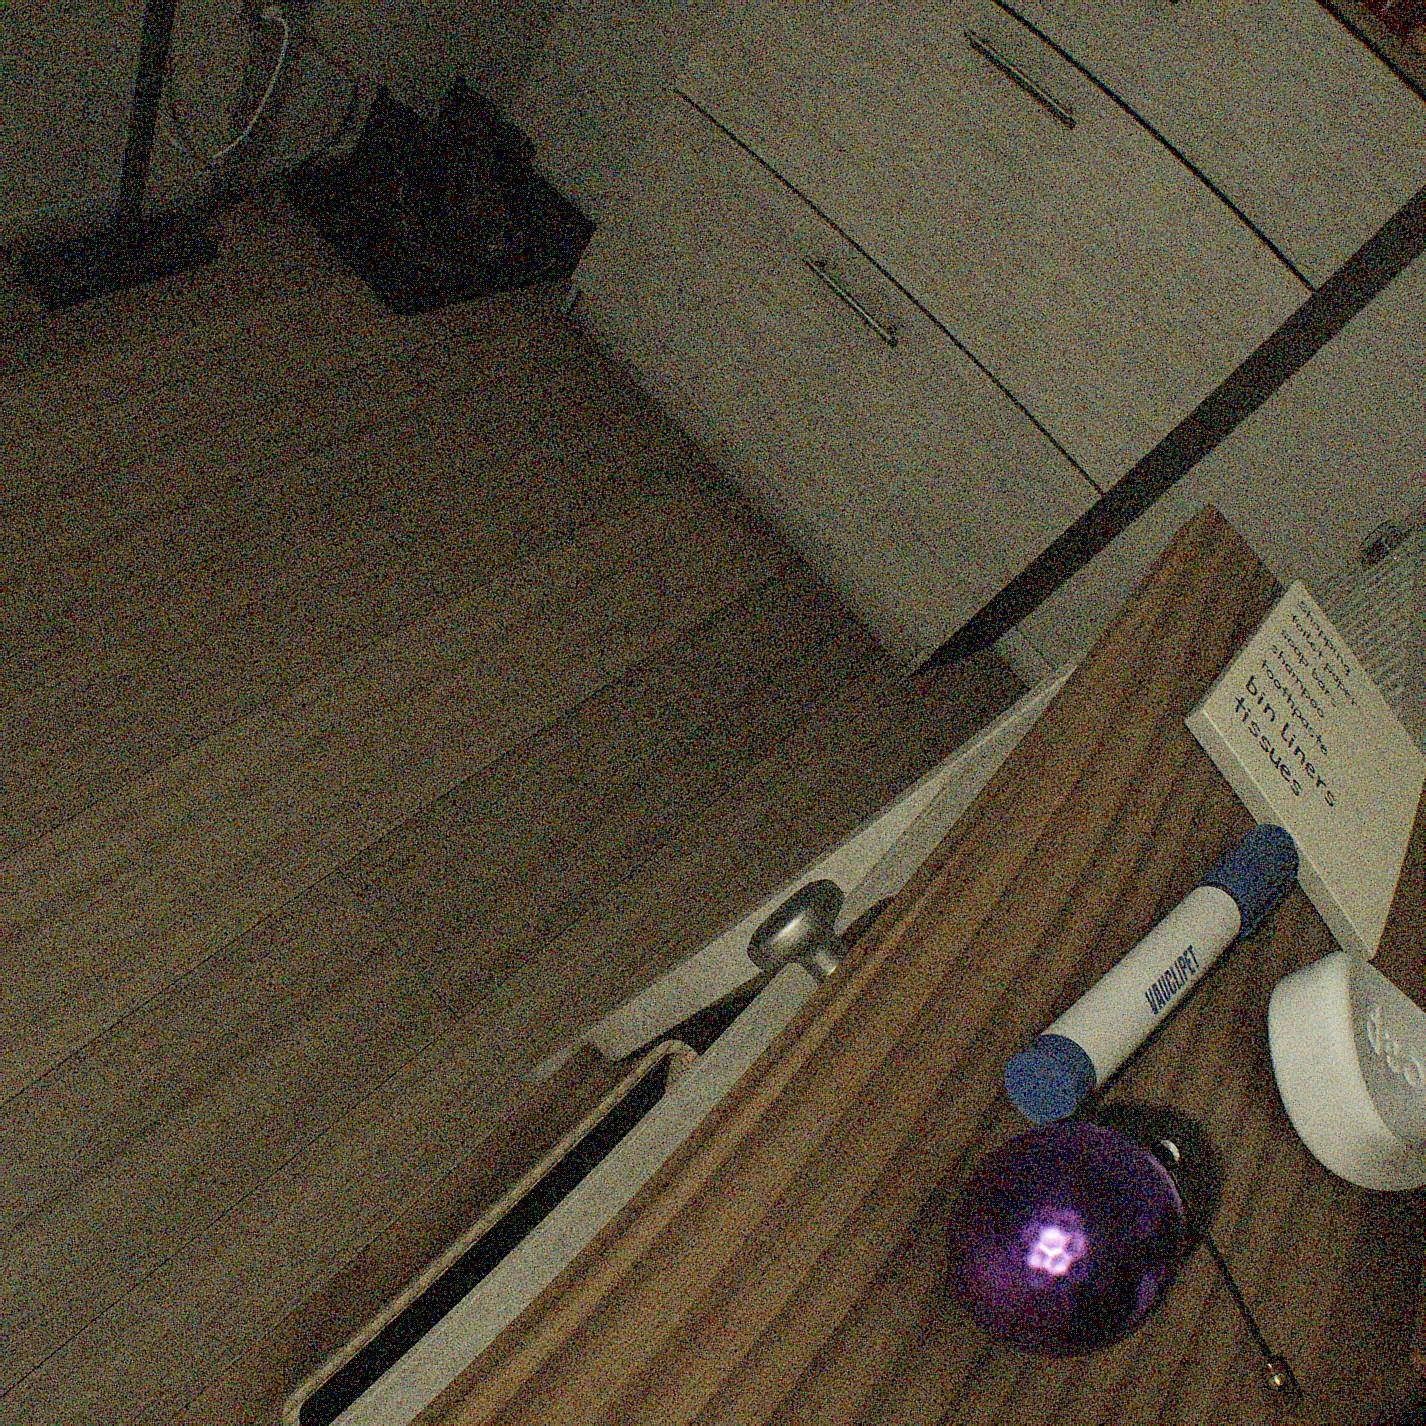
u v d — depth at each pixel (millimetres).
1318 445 1231
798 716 1402
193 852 932
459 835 1082
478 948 1028
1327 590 1049
